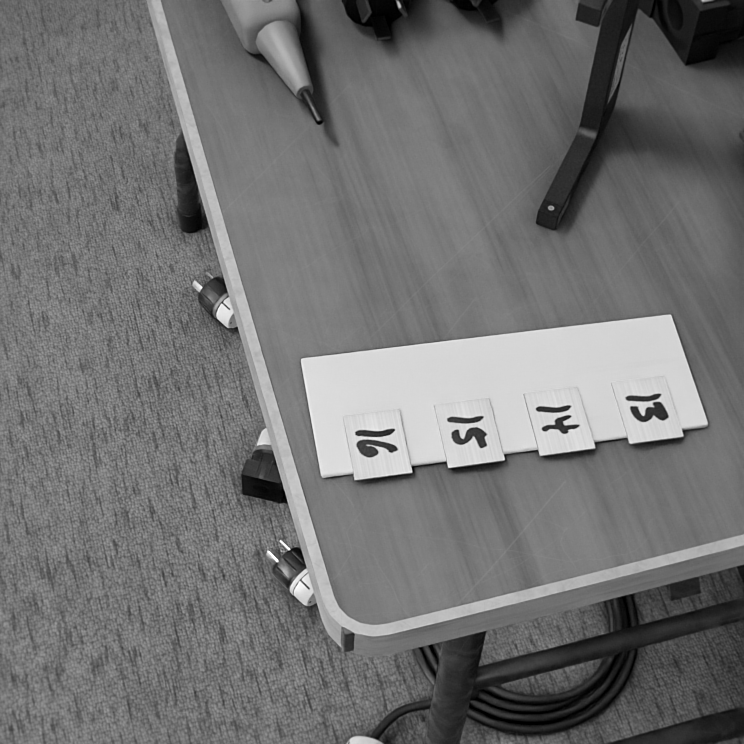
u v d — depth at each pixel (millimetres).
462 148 794
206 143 790
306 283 741
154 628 1501
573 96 819
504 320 733
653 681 1487
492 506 675
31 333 1696
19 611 1506
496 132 801
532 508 675
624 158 794
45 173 1829
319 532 665
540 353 719
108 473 1599
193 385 1664
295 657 1490
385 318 731
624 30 735
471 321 732
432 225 764
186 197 1734
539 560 661
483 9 844
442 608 646
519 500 677
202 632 1501
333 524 667
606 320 735
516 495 679
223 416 1643
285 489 696
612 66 746
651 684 1485
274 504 1585
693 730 1236
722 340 730
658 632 1014
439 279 745
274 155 787
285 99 810
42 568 1534
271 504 1585
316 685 1474
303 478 680
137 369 1674
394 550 661
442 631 652
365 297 737
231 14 824
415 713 1461
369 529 667
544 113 811
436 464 686
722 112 816
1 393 1650
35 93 1904
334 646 1498
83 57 1942
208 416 1643
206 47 830
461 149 794
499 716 1454
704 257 759
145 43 1960
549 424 695
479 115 808
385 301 736
